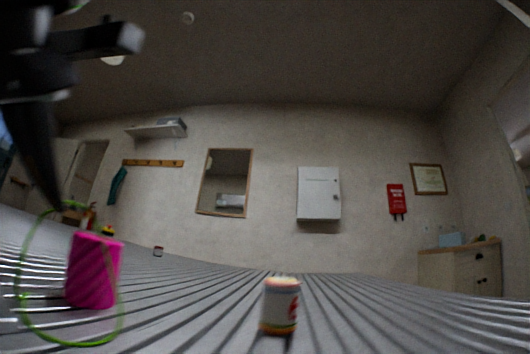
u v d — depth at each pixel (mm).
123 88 2025
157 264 583
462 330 105
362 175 1699
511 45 571
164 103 2313
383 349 127
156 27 1318
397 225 1452
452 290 789
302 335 188
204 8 1193
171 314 205
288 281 221
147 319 170
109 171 2117
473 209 1194
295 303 209
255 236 1597
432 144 1720
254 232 1612
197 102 2283
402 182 1607
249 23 1319
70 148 2349
